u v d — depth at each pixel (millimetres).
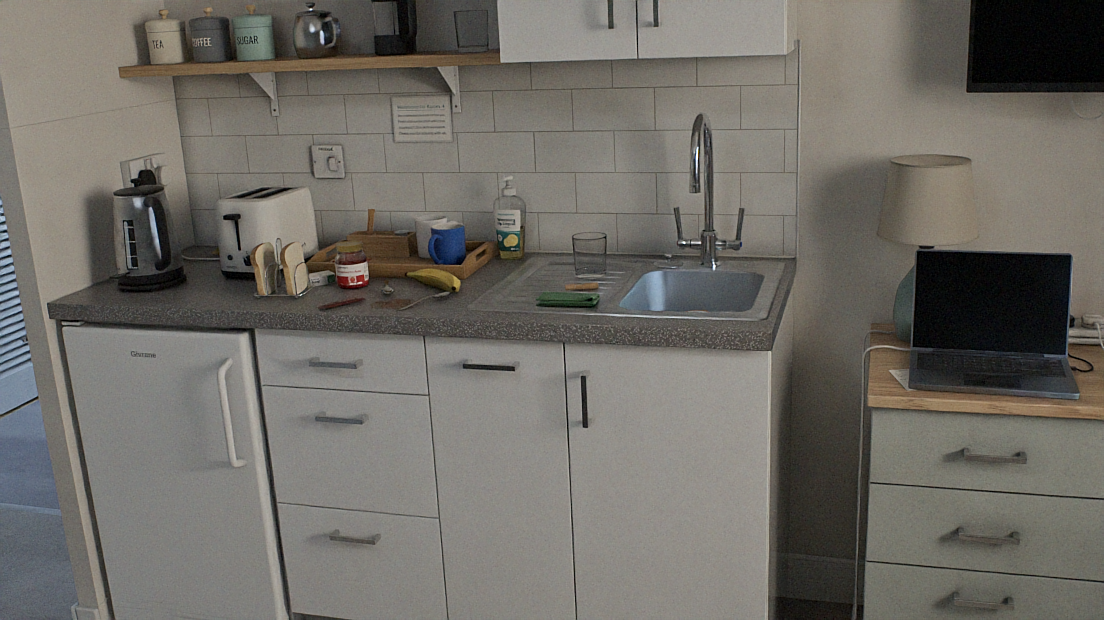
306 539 2498
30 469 3843
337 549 2481
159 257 2533
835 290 2577
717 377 2110
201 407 2450
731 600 2239
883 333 2474
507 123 2676
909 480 2151
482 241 2745
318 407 2386
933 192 2254
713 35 2197
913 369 2197
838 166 2494
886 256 2521
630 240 2674
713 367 2107
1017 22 2180
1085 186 2359
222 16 2816
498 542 2355
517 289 2423
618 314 2178
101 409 2533
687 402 2142
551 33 2287
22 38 2380
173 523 2570
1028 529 2112
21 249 2441
